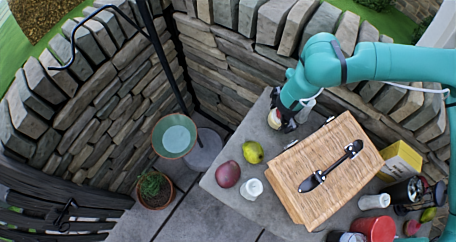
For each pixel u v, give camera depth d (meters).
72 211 0.679
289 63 0.635
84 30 0.505
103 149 0.836
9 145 0.351
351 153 0.448
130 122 0.938
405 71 0.232
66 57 0.476
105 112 0.741
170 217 1.215
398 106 0.470
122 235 1.132
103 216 0.942
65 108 0.563
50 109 0.495
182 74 1.152
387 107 0.490
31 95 0.395
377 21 2.206
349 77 0.289
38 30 2.090
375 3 2.220
